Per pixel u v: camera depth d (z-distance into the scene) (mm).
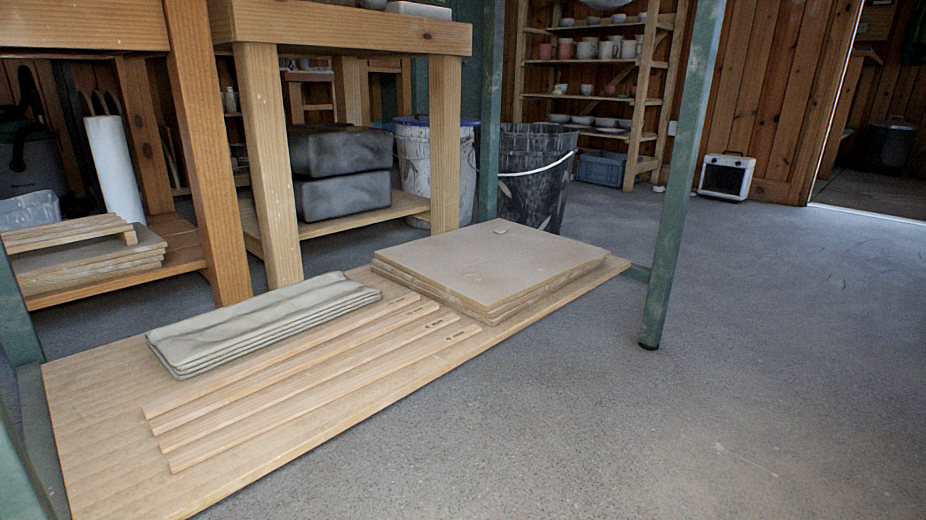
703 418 852
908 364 1026
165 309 1210
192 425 526
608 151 3089
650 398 906
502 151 1458
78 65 2156
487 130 1254
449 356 674
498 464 743
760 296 1359
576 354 1051
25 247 836
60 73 2092
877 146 3447
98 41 747
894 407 884
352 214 1392
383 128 3061
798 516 653
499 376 967
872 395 919
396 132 1836
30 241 871
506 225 1172
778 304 1310
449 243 1034
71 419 528
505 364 1009
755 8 2338
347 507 660
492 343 726
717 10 804
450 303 816
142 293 1296
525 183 1489
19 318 634
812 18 2183
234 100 2335
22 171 1805
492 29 1157
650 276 1025
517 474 724
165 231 1203
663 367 1007
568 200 2429
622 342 1103
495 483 707
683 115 890
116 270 925
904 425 835
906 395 919
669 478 720
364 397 582
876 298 1359
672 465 745
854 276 1519
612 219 2106
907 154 3576
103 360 641
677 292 1376
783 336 1140
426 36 1212
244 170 2480
